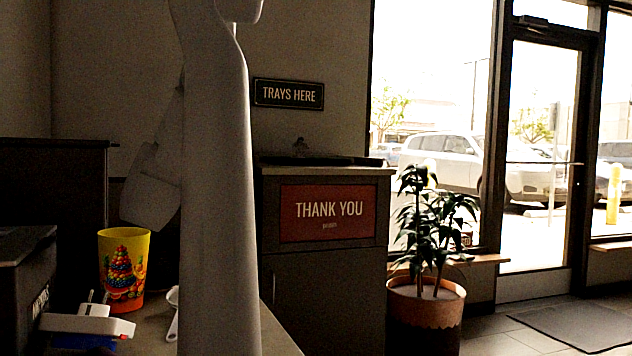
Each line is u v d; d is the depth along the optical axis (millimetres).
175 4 313
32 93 1586
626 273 3675
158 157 591
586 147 3438
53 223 677
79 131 1984
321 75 2437
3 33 1238
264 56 2300
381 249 1969
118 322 507
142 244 682
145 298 741
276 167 1737
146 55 2072
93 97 1997
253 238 251
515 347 2564
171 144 587
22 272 438
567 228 3485
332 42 2449
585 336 2736
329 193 1848
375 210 1945
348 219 1894
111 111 2030
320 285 1860
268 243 1753
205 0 309
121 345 569
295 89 2366
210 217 239
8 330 419
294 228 1796
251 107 2292
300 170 1762
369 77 2579
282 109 2361
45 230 556
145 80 2079
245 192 257
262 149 2333
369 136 2609
